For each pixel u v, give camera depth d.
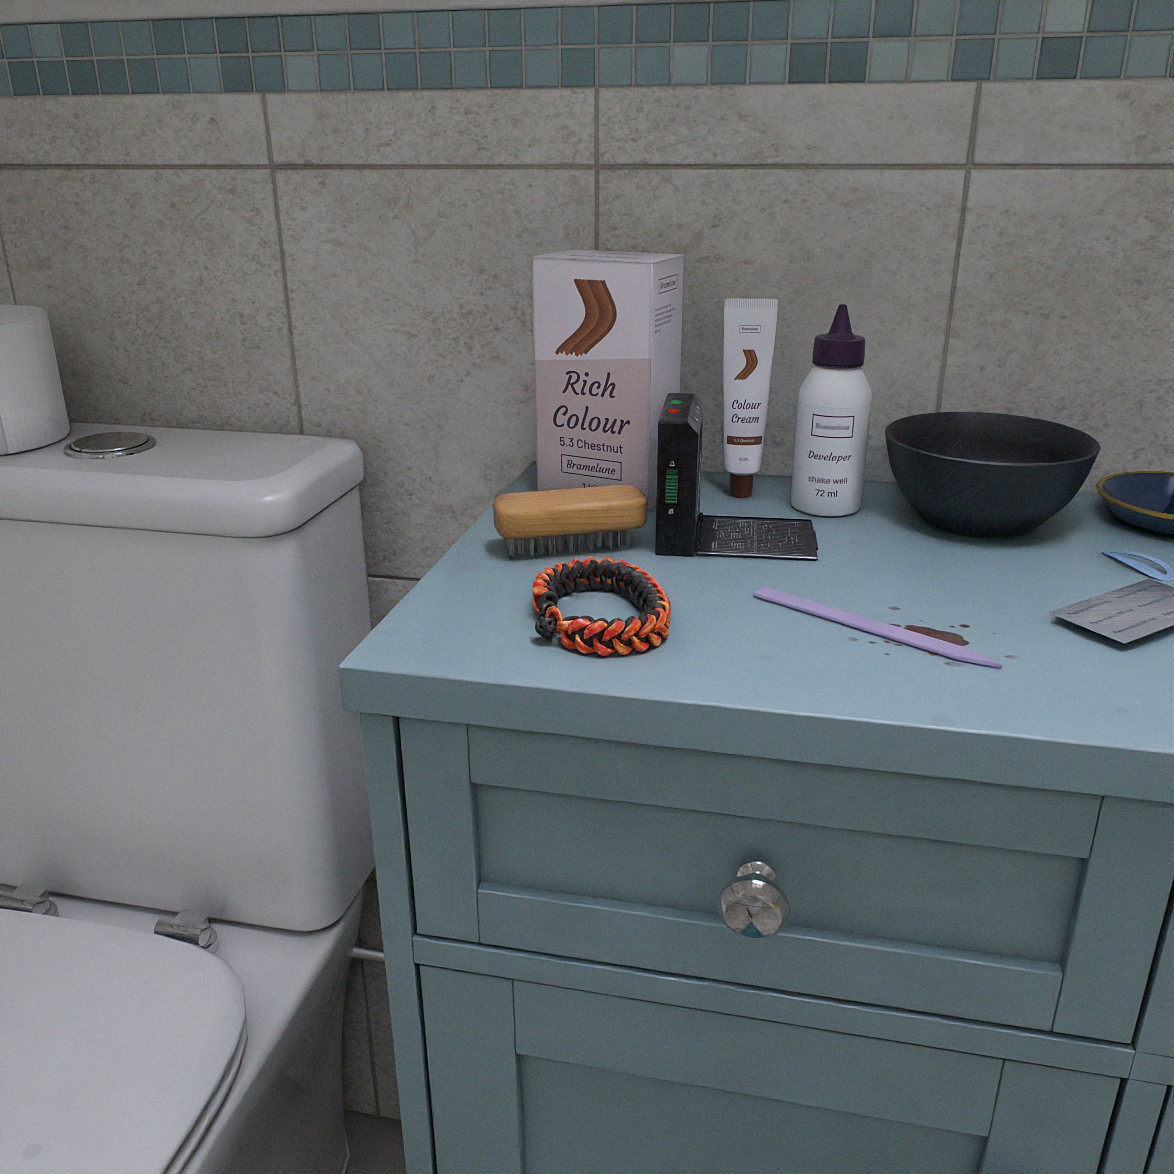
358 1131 1.184
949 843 0.505
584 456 0.740
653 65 0.723
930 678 0.508
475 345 0.827
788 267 0.754
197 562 0.755
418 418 0.861
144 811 0.861
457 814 0.553
